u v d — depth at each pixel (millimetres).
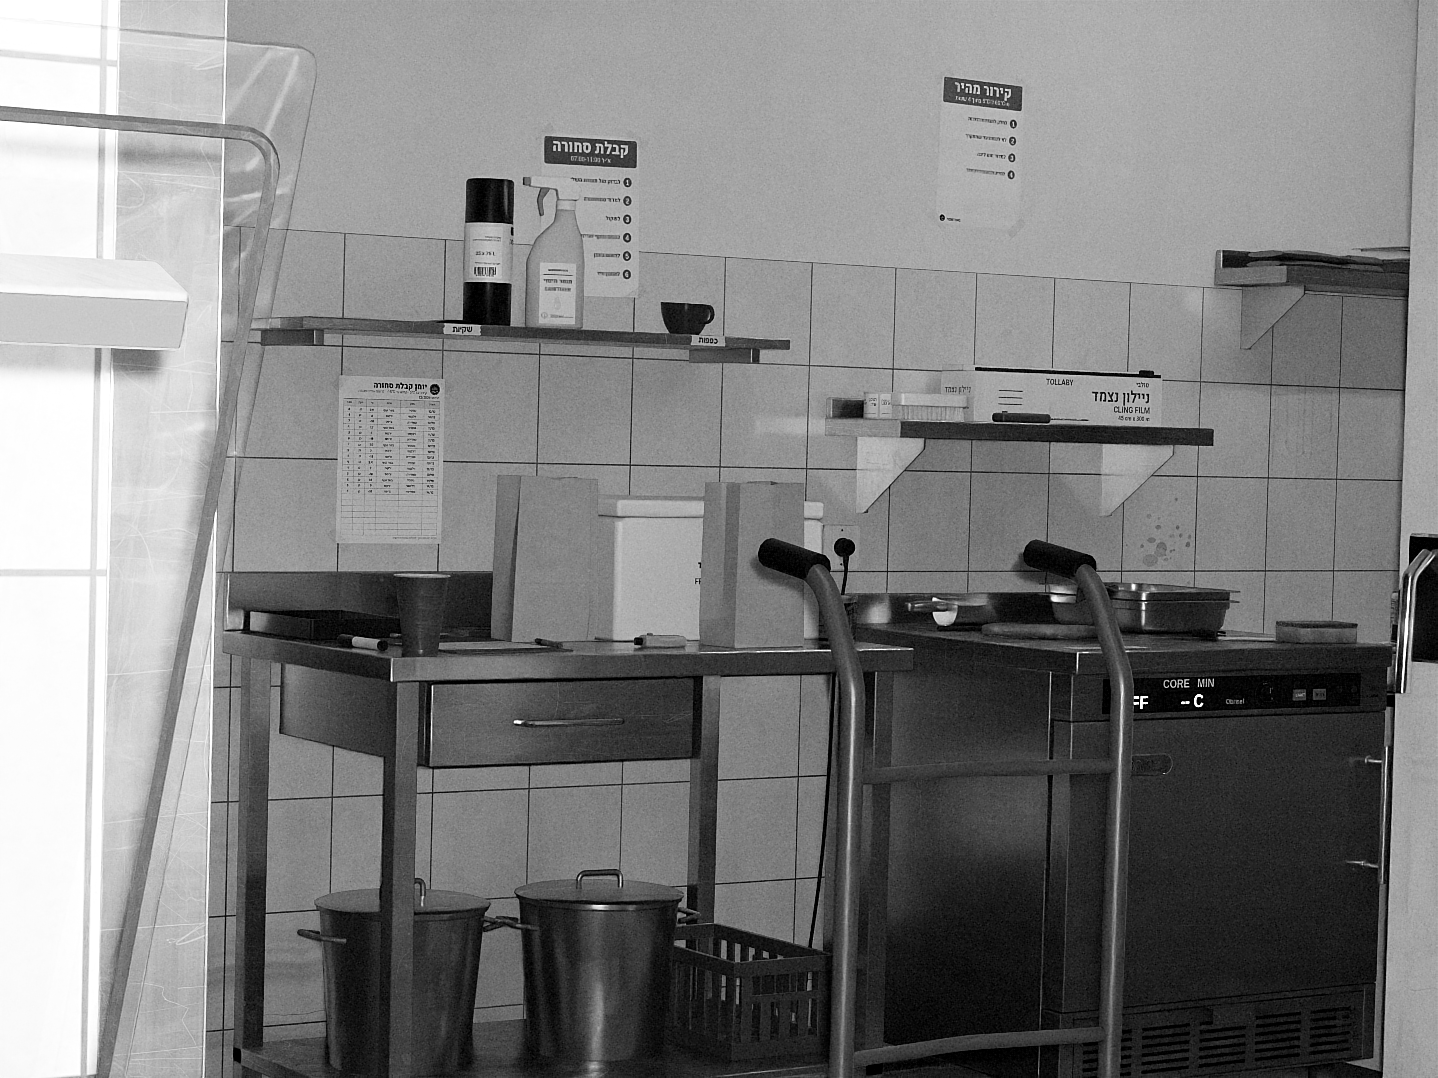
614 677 5175
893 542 6268
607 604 5486
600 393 5888
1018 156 6394
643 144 5916
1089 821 5561
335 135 5572
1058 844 5559
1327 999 5896
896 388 6256
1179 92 6620
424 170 5670
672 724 5241
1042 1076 5590
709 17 5983
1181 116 6625
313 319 5279
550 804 5867
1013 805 5663
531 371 5806
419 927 5239
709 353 5923
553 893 5481
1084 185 6492
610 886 5565
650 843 5989
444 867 5751
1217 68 6674
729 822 6084
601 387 5888
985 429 6066
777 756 6138
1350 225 6899
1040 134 6425
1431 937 4422
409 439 5675
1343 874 5899
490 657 5045
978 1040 3307
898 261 6245
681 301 5976
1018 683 5652
